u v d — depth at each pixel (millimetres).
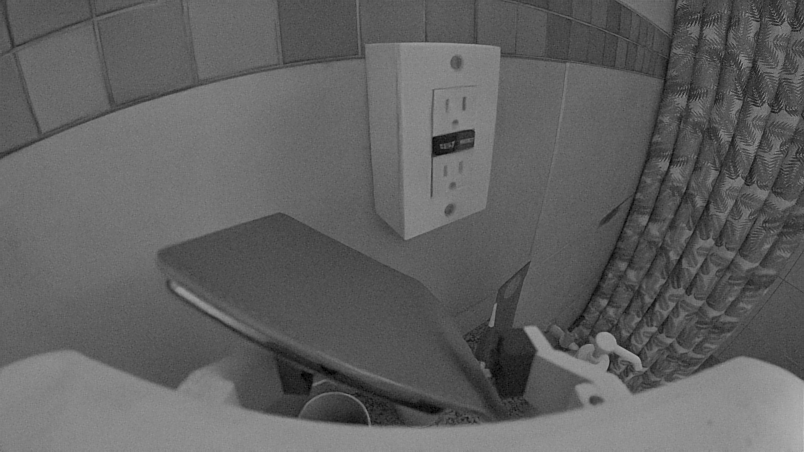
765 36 247
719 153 408
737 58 310
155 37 103
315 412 244
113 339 148
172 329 174
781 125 274
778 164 298
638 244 656
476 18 195
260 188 173
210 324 191
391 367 67
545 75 261
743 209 381
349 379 68
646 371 681
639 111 448
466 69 161
